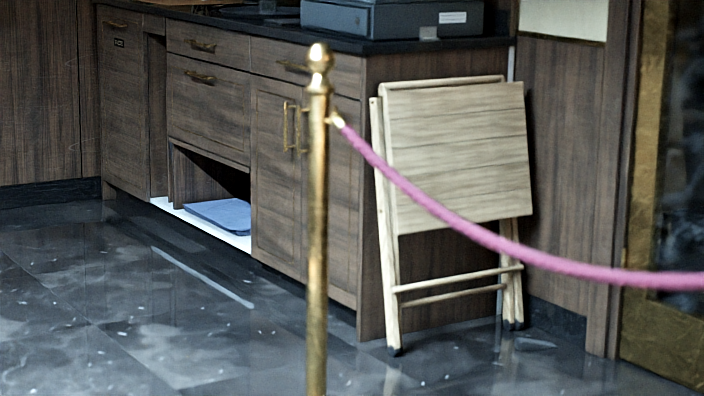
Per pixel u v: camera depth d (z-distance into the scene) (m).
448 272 3.771
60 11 5.117
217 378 3.344
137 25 4.808
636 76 3.345
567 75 3.554
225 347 3.582
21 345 3.568
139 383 3.299
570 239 3.619
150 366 3.423
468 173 3.549
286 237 3.955
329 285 3.753
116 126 5.115
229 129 4.220
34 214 5.083
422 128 3.459
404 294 3.694
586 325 3.598
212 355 3.516
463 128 3.537
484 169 3.580
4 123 5.085
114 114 5.120
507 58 3.725
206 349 3.563
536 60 3.661
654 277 1.933
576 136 3.549
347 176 3.595
